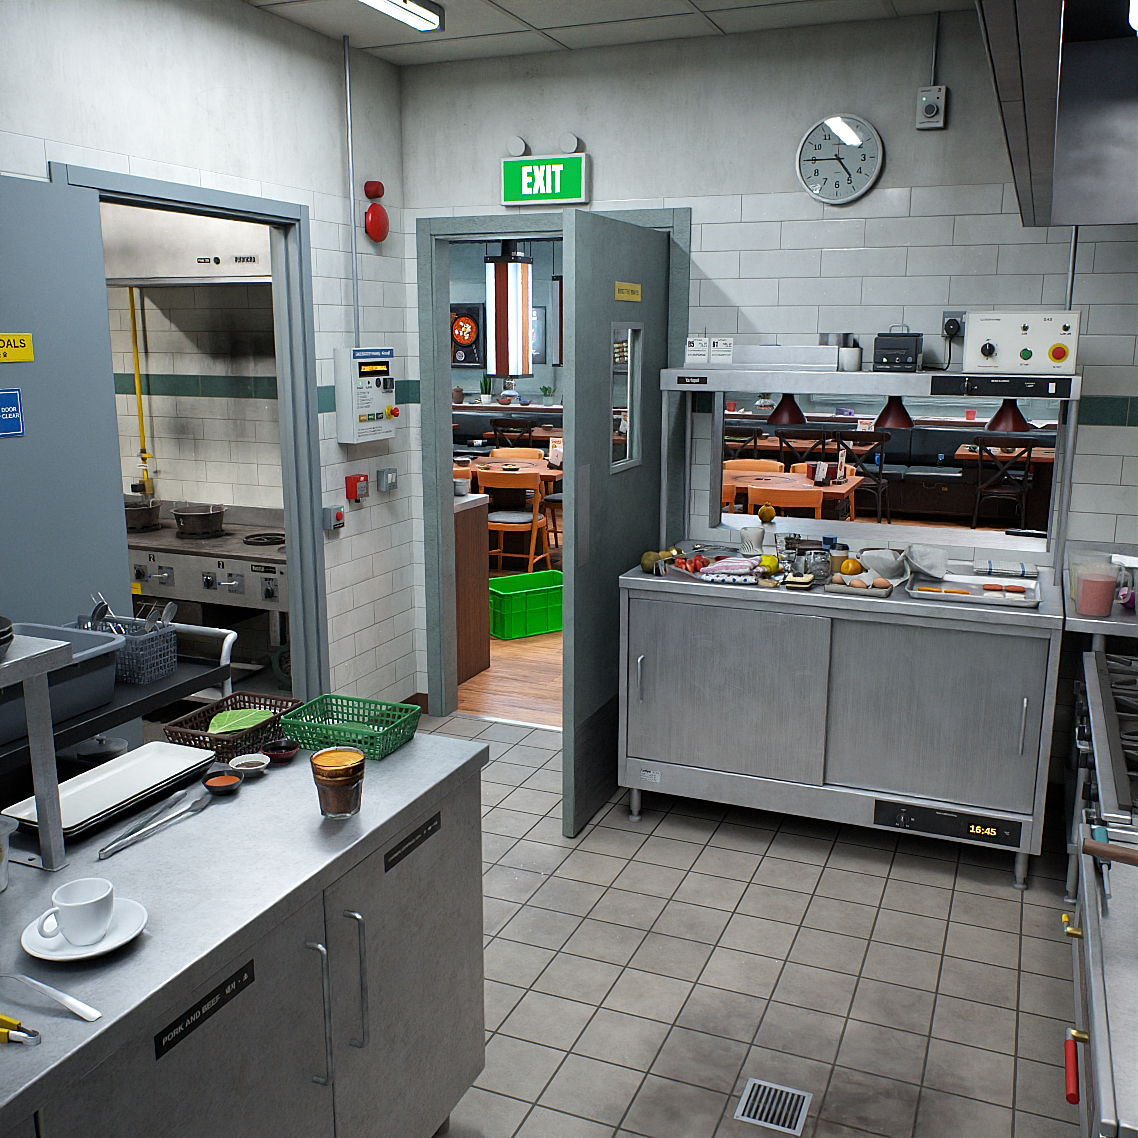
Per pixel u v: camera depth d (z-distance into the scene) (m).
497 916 3.309
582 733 3.799
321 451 4.213
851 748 3.602
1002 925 3.270
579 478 3.582
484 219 4.466
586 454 3.624
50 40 2.943
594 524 3.743
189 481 5.311
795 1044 2.720
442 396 4.746
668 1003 2.884
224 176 3.599
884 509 10.333
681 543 4.322
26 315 2.817
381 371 4.394
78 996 1.406
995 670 3.383
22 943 1.481
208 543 4.712
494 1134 2.412
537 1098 2.525
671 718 3.793
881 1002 2.892
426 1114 2.178
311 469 4.154
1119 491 3.786
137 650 2.815
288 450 4.148
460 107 4.425
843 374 3.729
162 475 5.367
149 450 5.368
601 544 3.821
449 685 5.024
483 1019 2.389
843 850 3.739
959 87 3.735
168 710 5.090
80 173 3.055
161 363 5.239
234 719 2.272
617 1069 2.625
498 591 6.263
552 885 3.496
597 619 3.846
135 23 3.205
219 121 3.556
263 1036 1.663
